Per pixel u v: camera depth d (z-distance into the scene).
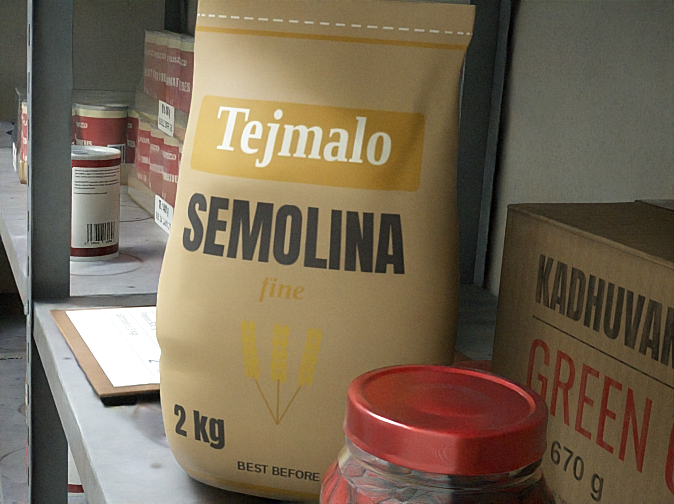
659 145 0.829
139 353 0.764
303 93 0.525
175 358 0.544
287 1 0.537
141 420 0.666
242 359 0.526
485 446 0.327
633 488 0.464
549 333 0.523
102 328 0.816
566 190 0.950
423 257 0.513
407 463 0.330
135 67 2.304
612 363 0.476
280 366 0.522
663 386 0.445
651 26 0.835
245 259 0.518
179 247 0.535
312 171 0.509
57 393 0.753
